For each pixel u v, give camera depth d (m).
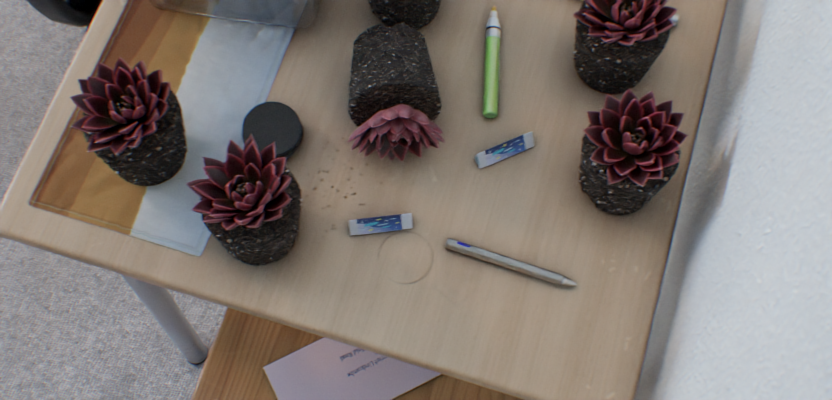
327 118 1.157
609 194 1.062
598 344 1.069
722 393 0.781
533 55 1.193
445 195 1.126
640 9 1.087
